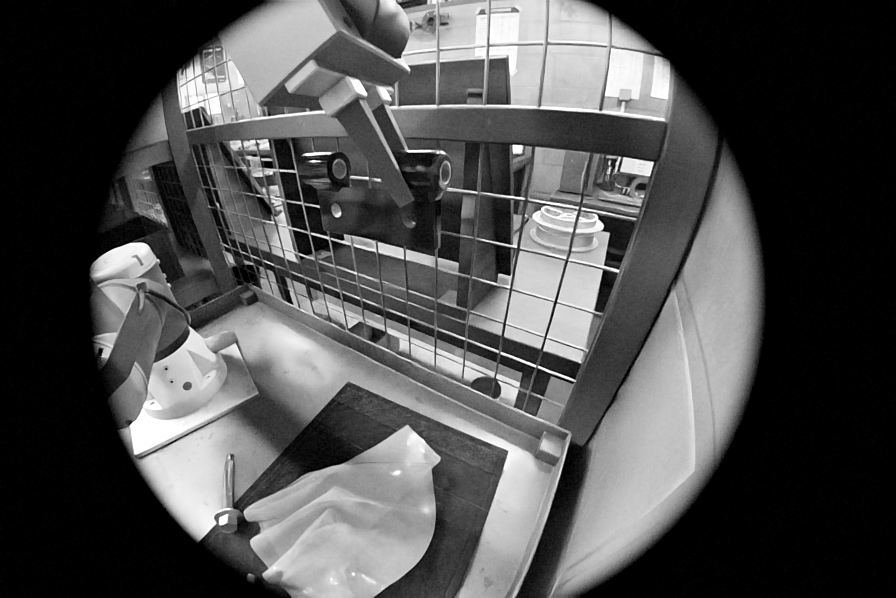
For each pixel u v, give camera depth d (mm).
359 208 218
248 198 745
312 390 395
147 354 229
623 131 196
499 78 268
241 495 273
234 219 730
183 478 279
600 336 278
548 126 222
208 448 314
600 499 214
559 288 296
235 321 524
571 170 1497
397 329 1747
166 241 580
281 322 522
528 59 1713
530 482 290
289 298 1609
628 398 252
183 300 588
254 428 342
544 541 354
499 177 363
